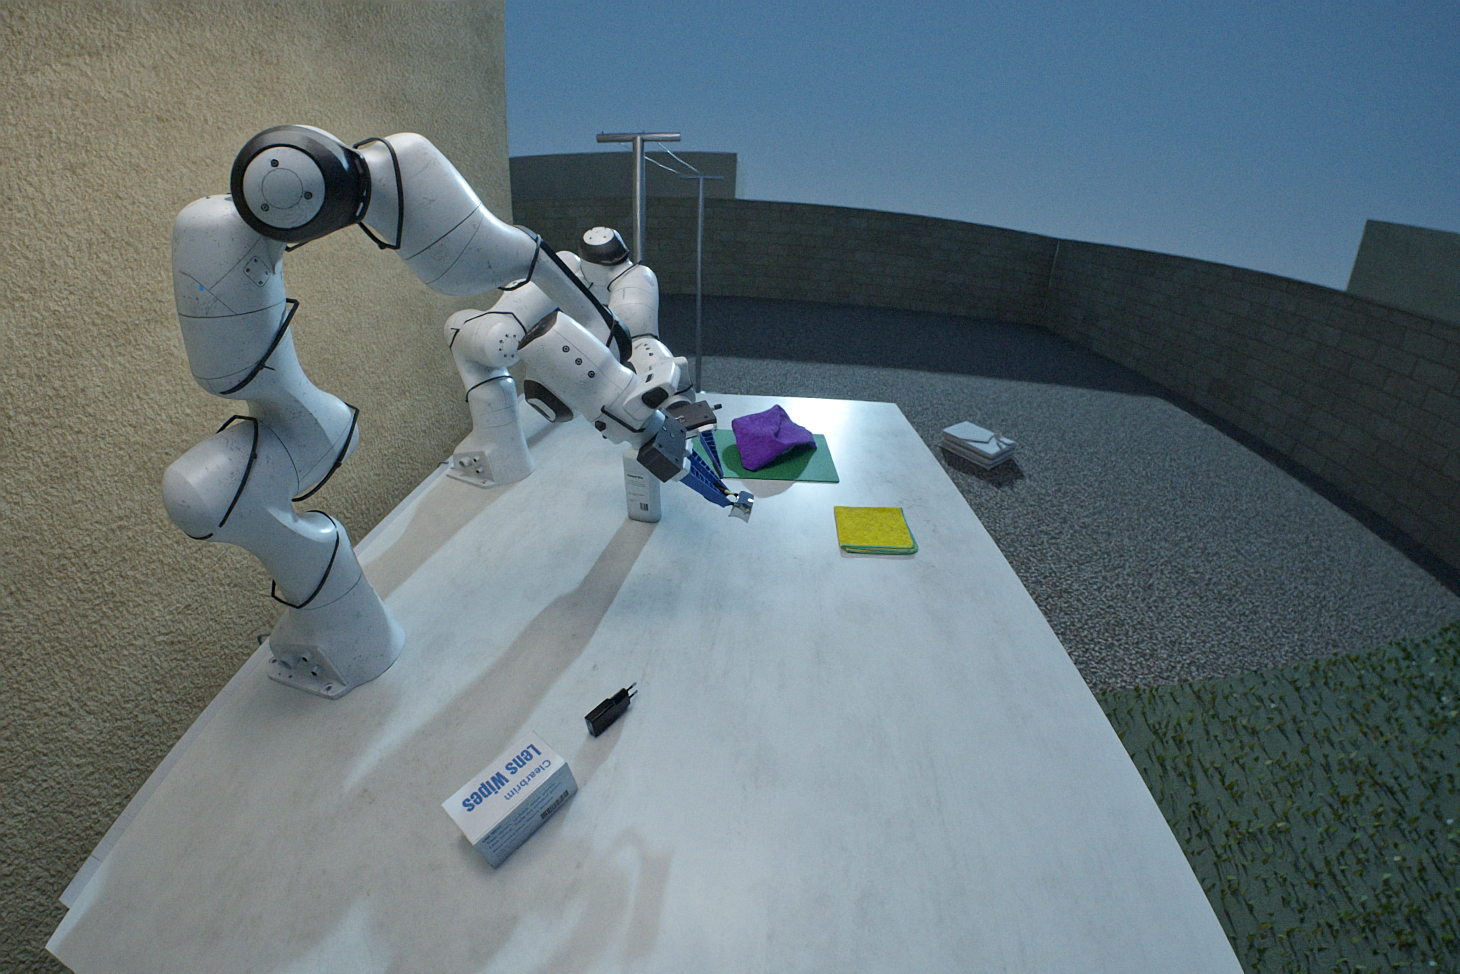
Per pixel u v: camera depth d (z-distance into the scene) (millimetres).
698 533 938
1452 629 1440
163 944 210
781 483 1129
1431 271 3131
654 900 381
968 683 636
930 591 814
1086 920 342
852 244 8411
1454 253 2794
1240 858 869
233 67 510
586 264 1012
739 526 967
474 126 1285
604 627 706
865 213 8141
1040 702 600
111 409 435
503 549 849
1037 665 661
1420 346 2264
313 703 507
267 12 530
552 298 615
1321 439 3298
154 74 384
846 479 1162
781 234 8379
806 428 1425
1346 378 3014
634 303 962
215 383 345
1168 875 364
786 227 8318
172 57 401
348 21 716
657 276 8795
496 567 804
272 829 354
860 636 718
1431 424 2195
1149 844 400
